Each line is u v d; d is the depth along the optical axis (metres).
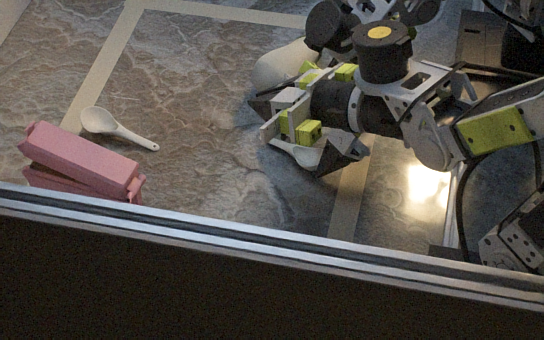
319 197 1.306
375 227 1.268
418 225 1.271
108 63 1.506
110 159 1.191
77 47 1.534
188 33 1.561
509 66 1.439
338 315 0.531
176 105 1.437
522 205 1.018
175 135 1.391
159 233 0.525
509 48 1.419
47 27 1.571
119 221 0.531
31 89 1.461
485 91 1.423
